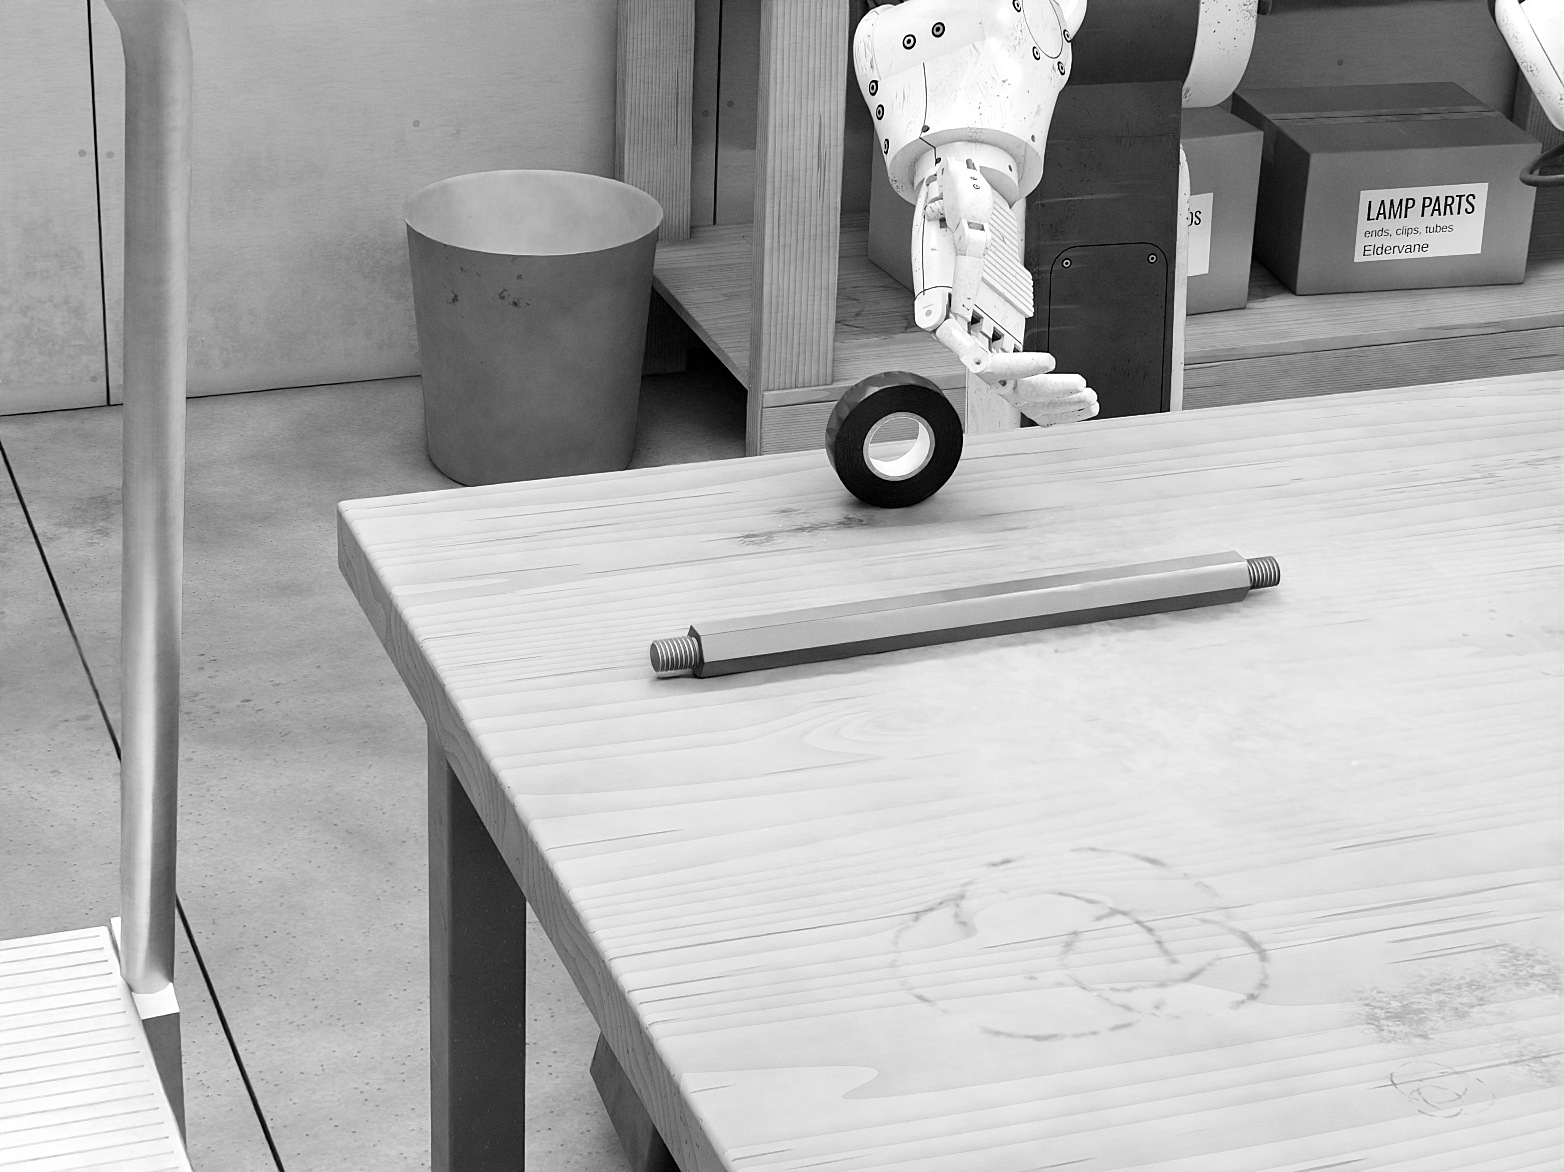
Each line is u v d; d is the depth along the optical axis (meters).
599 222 4.026
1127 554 1.746
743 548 1.736
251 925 3.037
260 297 4.127
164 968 1.486
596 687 1.588
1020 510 1.792
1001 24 1.746
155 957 1.478
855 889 1.428
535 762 1.519
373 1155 2.723
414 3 4.039
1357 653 1.650
